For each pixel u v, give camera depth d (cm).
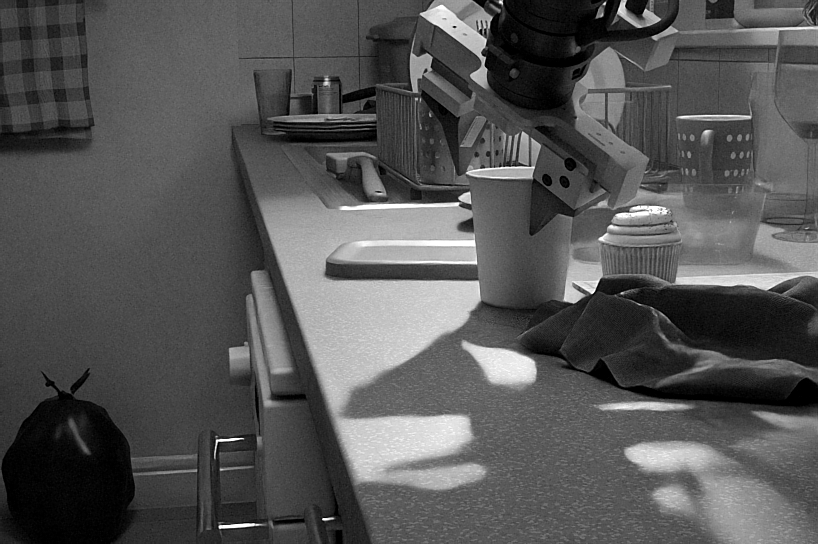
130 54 294.4
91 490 280.7
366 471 56.2
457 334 82.4
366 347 79.2
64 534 283.7
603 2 75.7
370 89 280.9
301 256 113.6
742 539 48.0
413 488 54.0
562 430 61.7
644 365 70.7
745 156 138.7
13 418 304.4
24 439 282.5
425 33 86.4
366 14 300.5
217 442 133.6
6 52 281.8
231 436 134.6
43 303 301.0
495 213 88.3
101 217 299.7
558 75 78.2
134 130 297.5
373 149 237.1
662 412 64.5
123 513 292.7
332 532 101.7
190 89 297.8
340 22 299.9
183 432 311.3
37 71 284.0
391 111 171.5
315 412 74.2
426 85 87.0
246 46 297.5
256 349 116.6
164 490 311.5
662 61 83.2
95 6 291.5
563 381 70.6
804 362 71.1
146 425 309.6
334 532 101.8
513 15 77.4
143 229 301.6
